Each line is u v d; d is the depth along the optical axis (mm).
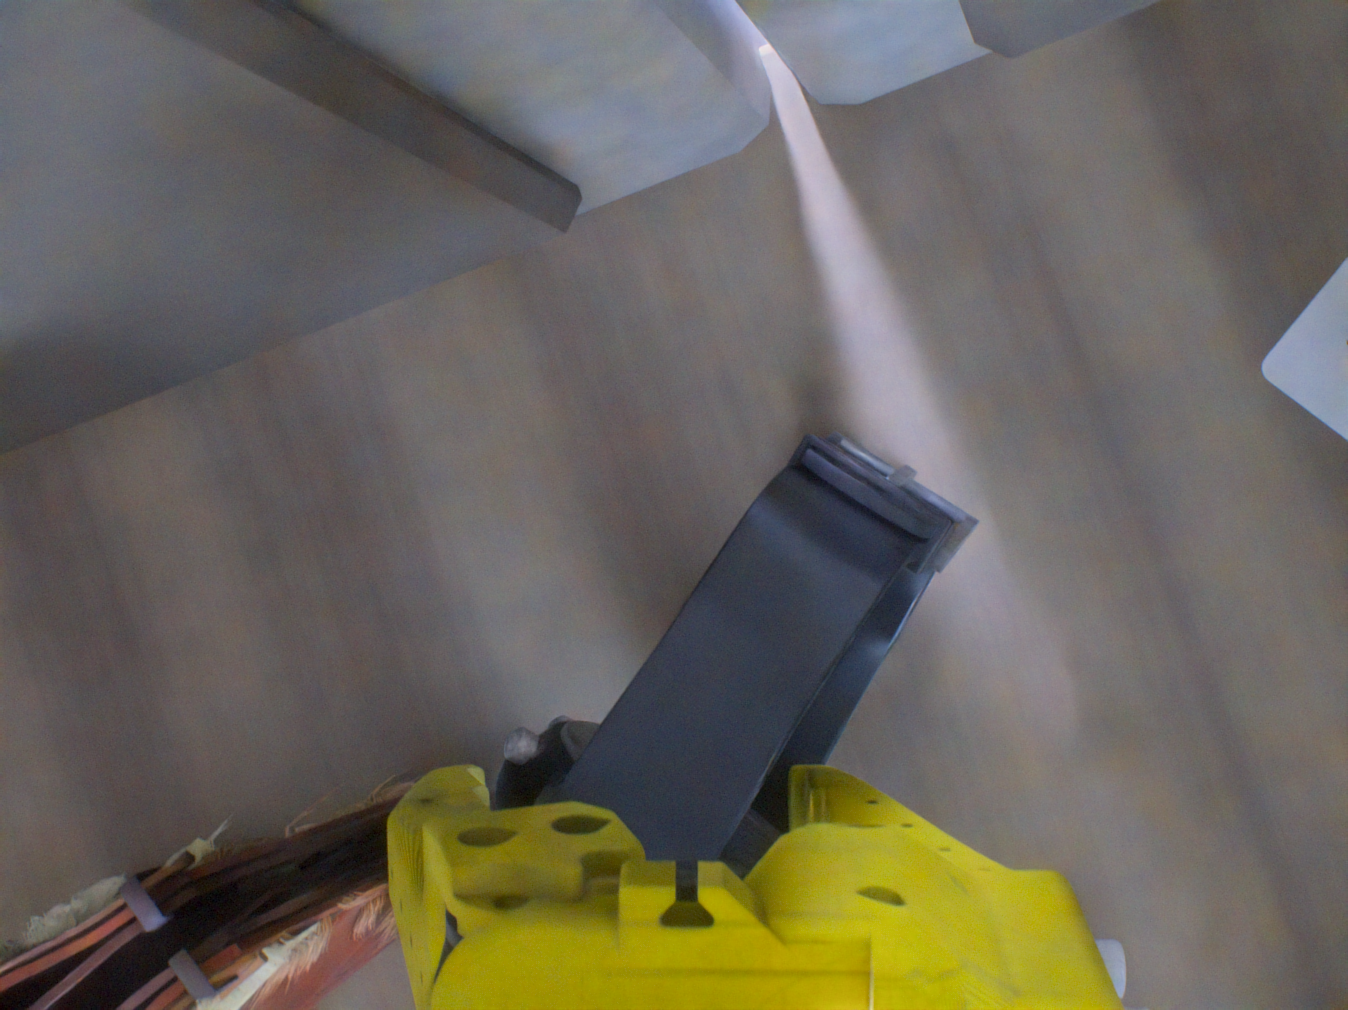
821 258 343
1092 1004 201
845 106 342
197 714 365
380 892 291
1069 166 334
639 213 349
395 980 356
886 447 340
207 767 364
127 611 368
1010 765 334
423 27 241
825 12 287
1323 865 323
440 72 258
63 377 301
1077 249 333
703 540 346
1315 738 324
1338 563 324
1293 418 326
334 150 240
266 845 271
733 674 270
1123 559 331
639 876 200
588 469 350
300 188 250
